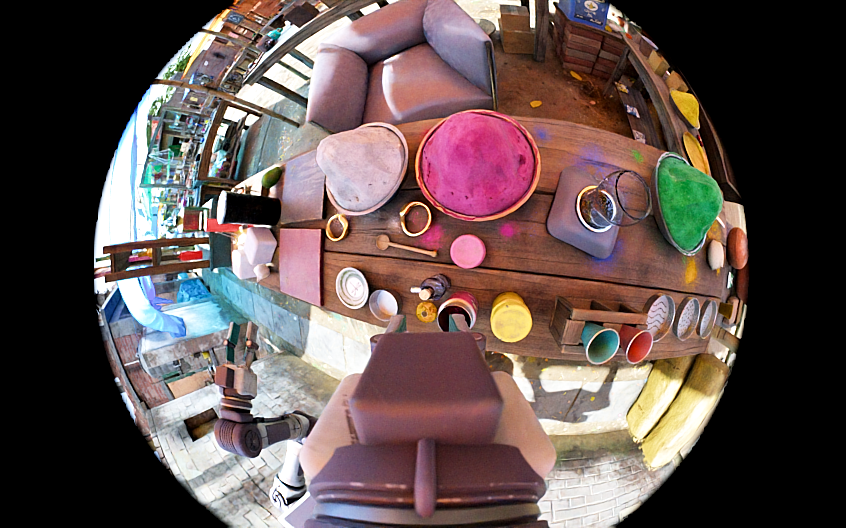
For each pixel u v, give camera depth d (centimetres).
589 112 70.3
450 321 16.4
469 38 32.2
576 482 46.8
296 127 152.6
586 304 27.3
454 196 27.8
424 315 37.4
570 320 22.1
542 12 29.0
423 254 38.4
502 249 33.1
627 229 23.8
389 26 44.8
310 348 171.1
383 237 40.8
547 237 30.1
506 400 5.1
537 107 83.1
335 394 5.7
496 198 26.1
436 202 31.3
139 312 67.4
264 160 180.3
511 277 33.0
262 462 55.3
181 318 156.2
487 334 35.5
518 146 23.9
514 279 32.9
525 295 32.4
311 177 45.6
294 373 156.1
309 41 149.3
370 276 43.3
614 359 25.9
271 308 192.7
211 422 66.0
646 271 22.6
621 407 74.7
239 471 38.8
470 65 43.3
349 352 150.6
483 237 34.1
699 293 14.7
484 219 28.9
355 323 143.6
